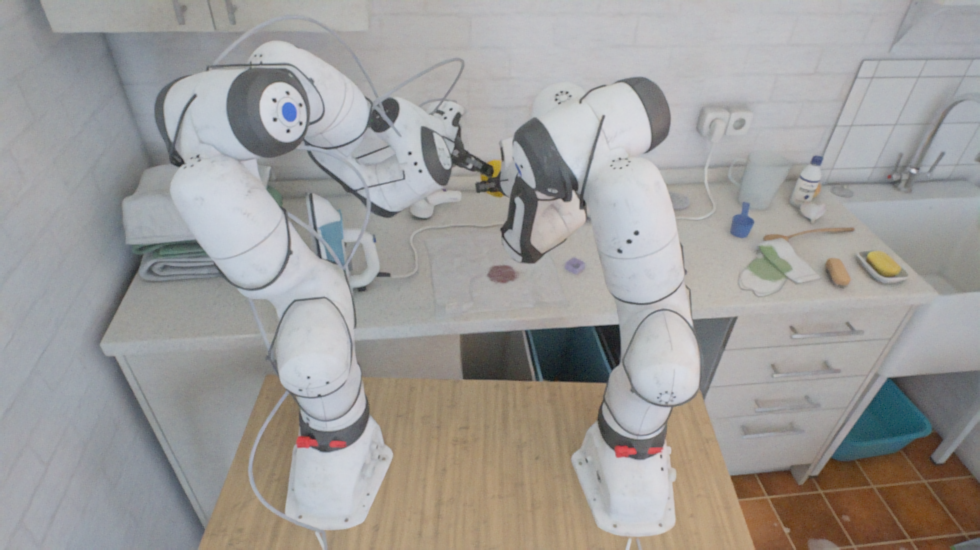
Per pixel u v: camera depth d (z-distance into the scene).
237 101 0.689
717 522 1.063
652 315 0.900
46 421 1.155
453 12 1.528
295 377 0.829
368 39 1.544
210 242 0.755
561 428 1.209
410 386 1.281
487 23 1.556
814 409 1.848
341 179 1.030
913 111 1.871
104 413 1.365
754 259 1.616
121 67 1.514
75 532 1.229
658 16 1.598
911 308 1.604
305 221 1.690
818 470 2.137
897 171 2.011
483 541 1.022
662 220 0.771
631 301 0.856
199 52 1.514
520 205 1.052
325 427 1.010
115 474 1.399
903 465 2.214
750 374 1.698
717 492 1.109
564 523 1.052
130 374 1.407
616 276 0.829
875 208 1.955
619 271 0.817
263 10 1.179
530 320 1.416
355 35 1.534
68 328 1.244
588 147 0.775
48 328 1.177
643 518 1.042
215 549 0.997
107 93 1.459
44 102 1.205
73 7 1.136
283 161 1.727
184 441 1.580
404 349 1.466
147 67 1.521
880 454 2.232
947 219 2.020
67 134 1.279
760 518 2.032
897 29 1.704
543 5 1.545
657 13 1.593
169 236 1.385
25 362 1.103
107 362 1.390
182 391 1.463
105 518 1.345
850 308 1.529
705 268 1.582
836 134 1.890
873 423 2.355
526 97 1.696
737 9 1.613
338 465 1.025
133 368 1.397
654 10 1.587
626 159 0.771
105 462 1.358
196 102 0.722
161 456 1.645
